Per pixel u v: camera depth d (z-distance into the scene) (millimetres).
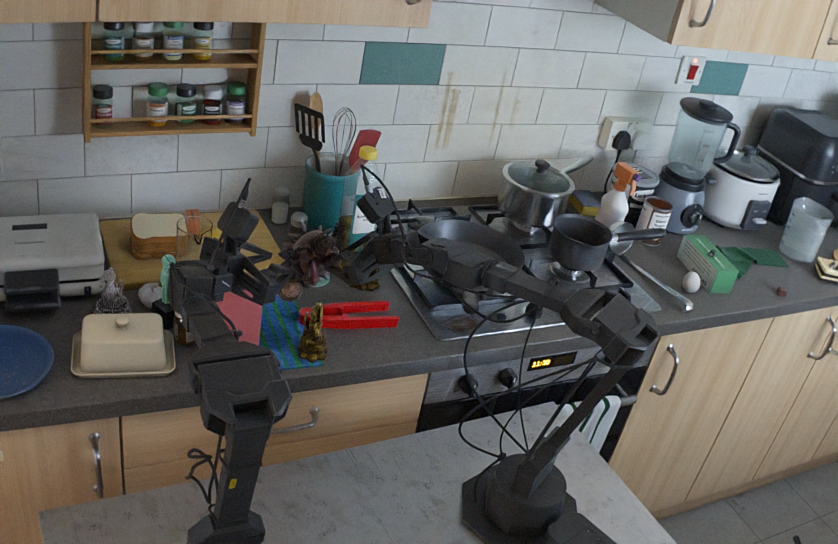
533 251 2040
